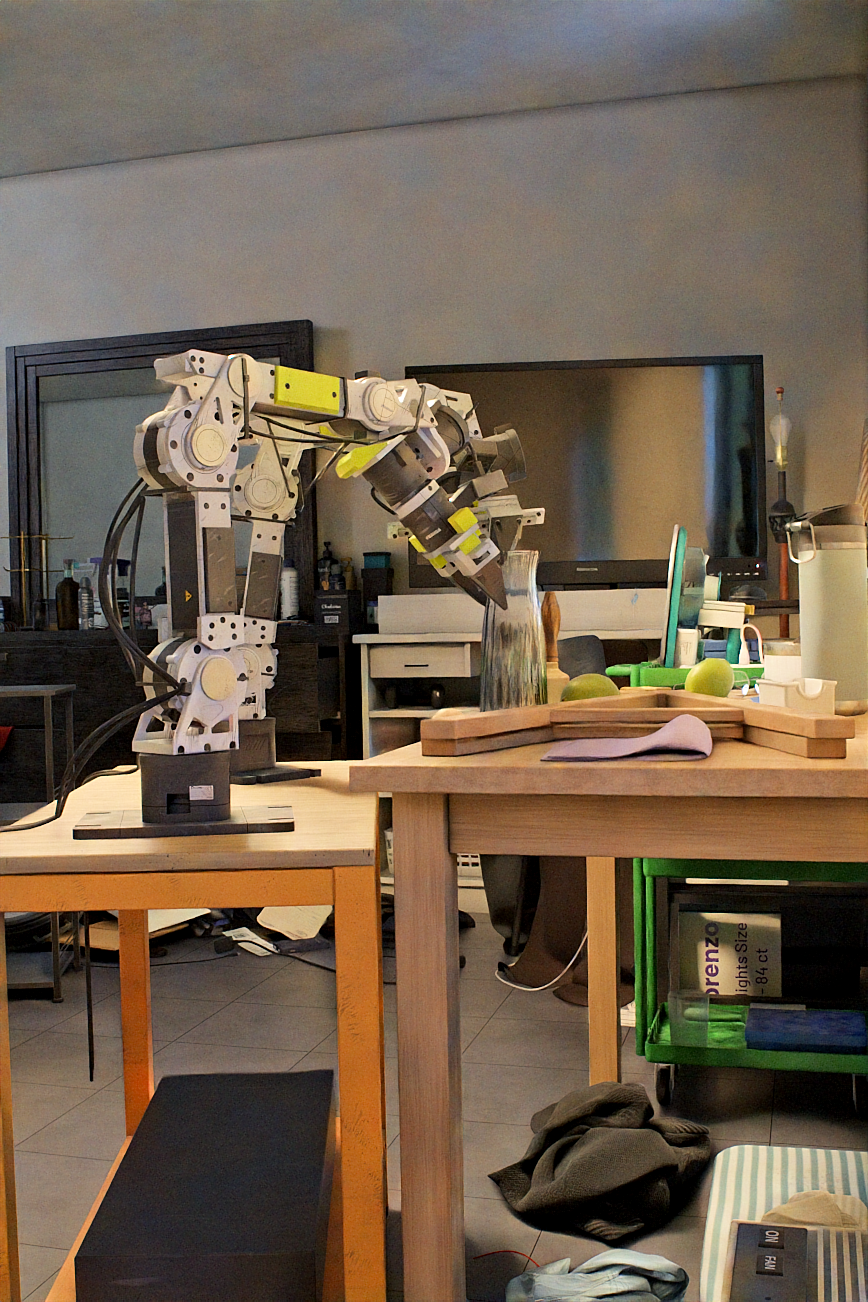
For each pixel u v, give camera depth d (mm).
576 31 3849
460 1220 1246
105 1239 1346
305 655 3942
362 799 1532
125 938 1926
